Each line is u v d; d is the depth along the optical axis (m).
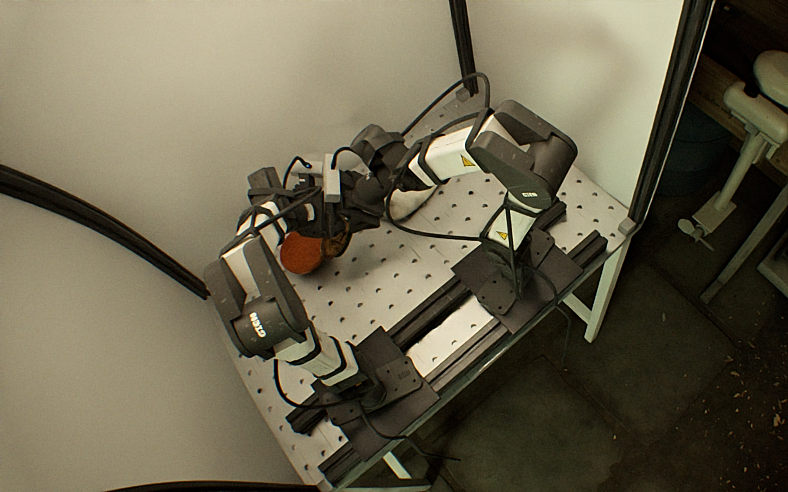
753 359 1.796
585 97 0.905
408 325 0.901
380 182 0.787
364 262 1.006
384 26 0.905
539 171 0.568
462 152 0.611
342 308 0.953
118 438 0.415
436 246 1.023
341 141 1.043
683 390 1.747
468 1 0.975
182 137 0.700
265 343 0.476
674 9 0.594
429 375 0.846
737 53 1.852
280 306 0.472
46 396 0.390
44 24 0.491
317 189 0.609
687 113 1.687
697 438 1.654
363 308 0.953
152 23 0.550
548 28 0.840
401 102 1.105
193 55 0.623
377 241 1.031
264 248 0.476
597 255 0.995
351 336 0.923
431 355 0.906
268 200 0.640
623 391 1.754
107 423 0.417
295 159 0.747
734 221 2.117
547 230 1.039
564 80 0.920
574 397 1.748
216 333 0.898
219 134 0.765
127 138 0.619
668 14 0.609
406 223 1.053
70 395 0.407
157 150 0.673
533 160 0.568
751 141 1.234
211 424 0.606
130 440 0.426
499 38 0.991
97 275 0.573
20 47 0.492
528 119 0.582
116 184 0.648
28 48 0.495
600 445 1.657
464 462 1.628
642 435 1.668
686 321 1.886
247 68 0.725
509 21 0.917
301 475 0.777
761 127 1.010
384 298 0.964
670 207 2.155
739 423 1.670
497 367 1.807
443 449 1.650
